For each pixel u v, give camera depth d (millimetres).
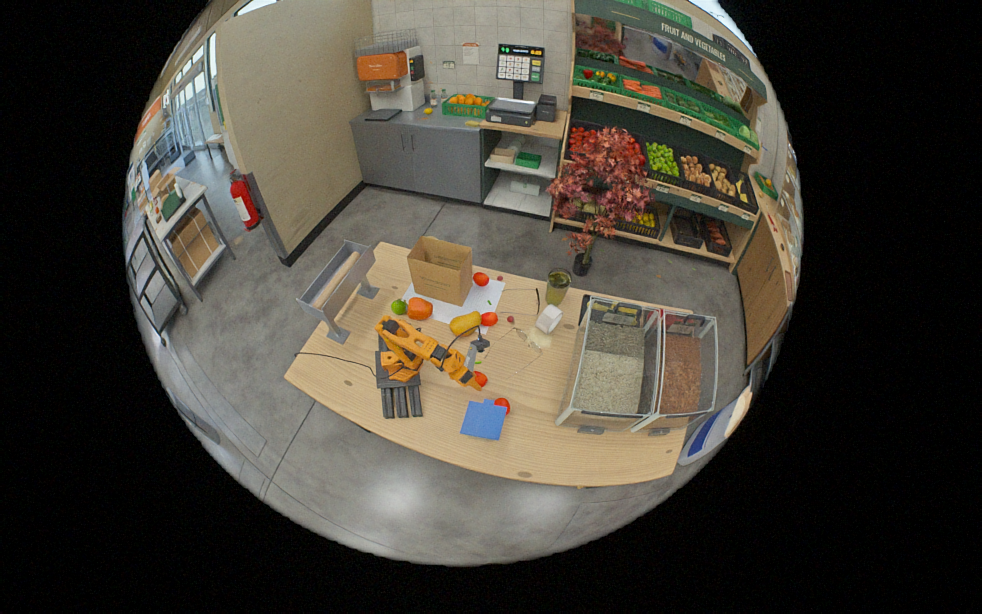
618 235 2400
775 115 1237
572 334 987
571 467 620
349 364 925
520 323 1040
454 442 726
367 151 2916
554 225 2664
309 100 2196
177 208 1722
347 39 2341
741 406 676
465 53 2533
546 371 891
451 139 2521
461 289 1048
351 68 2548
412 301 1042
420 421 780
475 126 2399
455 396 845
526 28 2195
